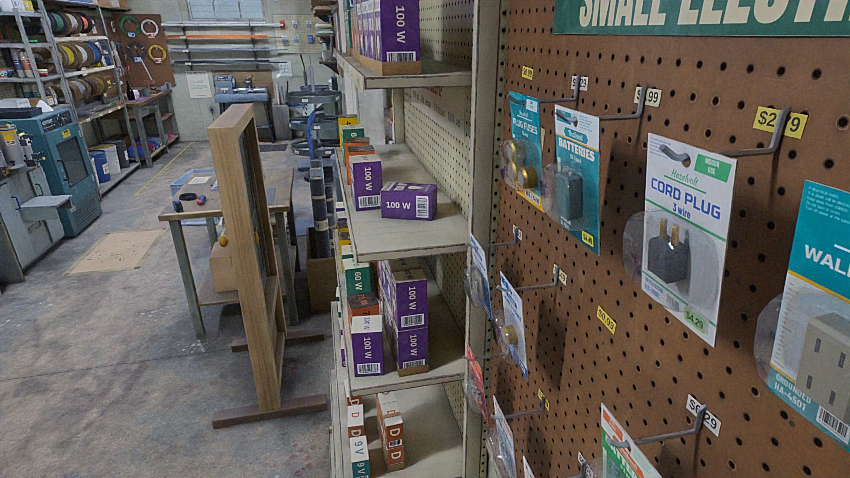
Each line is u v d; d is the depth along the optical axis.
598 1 0.526
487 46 0.807
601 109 0.543
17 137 3.921
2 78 4.698
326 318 3.374
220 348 3.069
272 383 2.435
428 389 1.523
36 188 4.231
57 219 4.502
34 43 4.824
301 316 3.400
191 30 8.097
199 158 7.608
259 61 8.376
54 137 4.466
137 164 6.948
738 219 0.377
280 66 8.583
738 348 0.389
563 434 0.720
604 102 0.537
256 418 2.484
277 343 2.941
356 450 1.212
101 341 3.155
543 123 0.688
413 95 1.573
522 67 0.740
